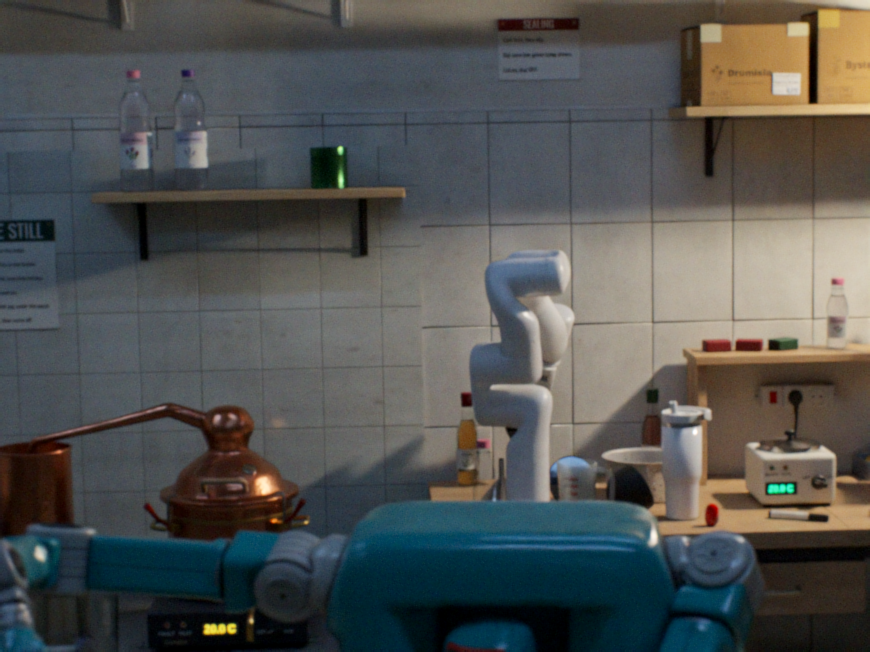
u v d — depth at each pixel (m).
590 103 4.441
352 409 4.492
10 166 4.383
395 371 4.487
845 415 4.521
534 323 3.845
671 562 2.292
